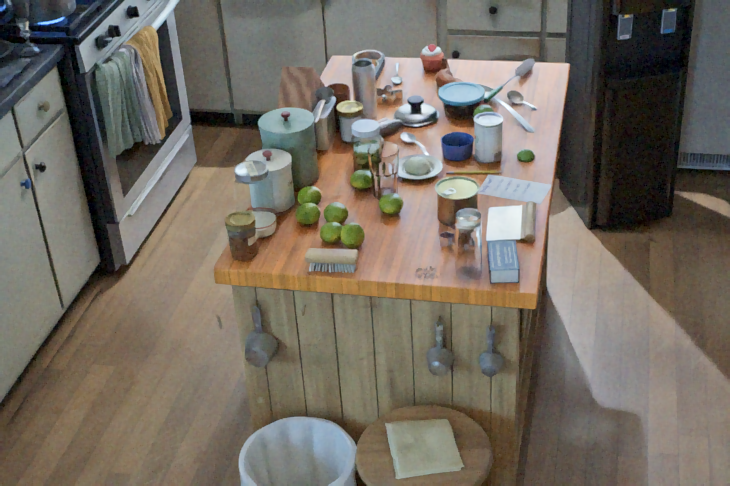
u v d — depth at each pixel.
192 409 3.420
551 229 4.132
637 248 3.997
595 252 3.992
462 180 2.777
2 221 3.290
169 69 4.250
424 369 2.690
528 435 3.241
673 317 3.656
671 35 3.806
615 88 3.778
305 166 2.904
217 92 4.838
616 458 3.144
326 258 2.592
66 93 3.643
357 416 2.821
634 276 3.857
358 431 2.849
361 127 2.930
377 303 2.610
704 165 4.380
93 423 3.394
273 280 2.638
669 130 3.905
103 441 3.325
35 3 3.523
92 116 3.676
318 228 2.778
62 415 3.433
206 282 3.979
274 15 4.581
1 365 3.341
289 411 2.862
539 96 3.308
